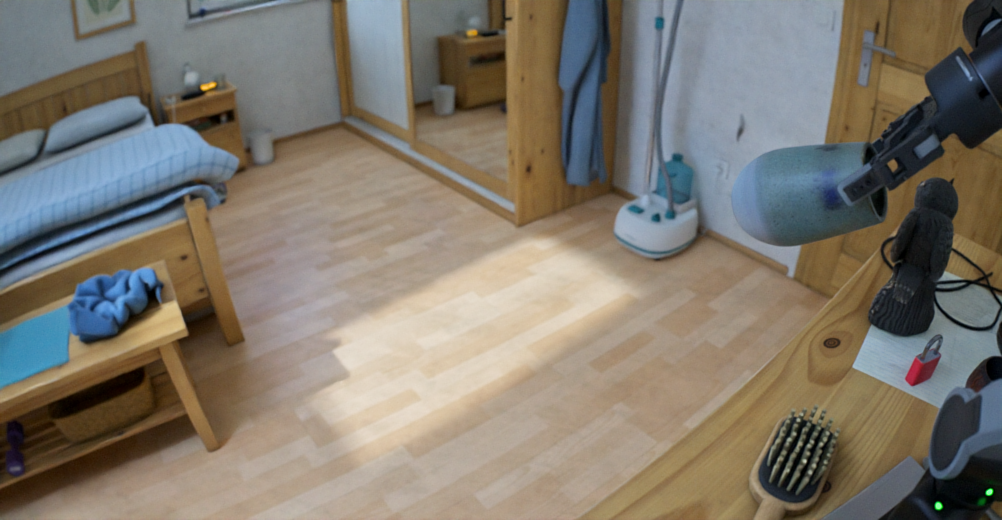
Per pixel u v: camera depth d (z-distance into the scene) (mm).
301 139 3864
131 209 1575
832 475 415
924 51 1474
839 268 2040
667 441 1555
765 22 1974
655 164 2710
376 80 3501
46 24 2394
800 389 512
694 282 2264
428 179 3173
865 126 1765
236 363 1836
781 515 376
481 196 2844
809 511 387
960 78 322
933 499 277
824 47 1813
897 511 298
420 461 1508
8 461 1072
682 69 2386
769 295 2170
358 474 1459
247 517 1298
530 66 2329
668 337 1967
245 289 2236
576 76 2338
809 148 467
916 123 372
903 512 292
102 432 1293
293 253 2488
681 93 2439
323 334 1992
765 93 2099
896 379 508
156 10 2856
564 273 2334
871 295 646
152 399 1397
